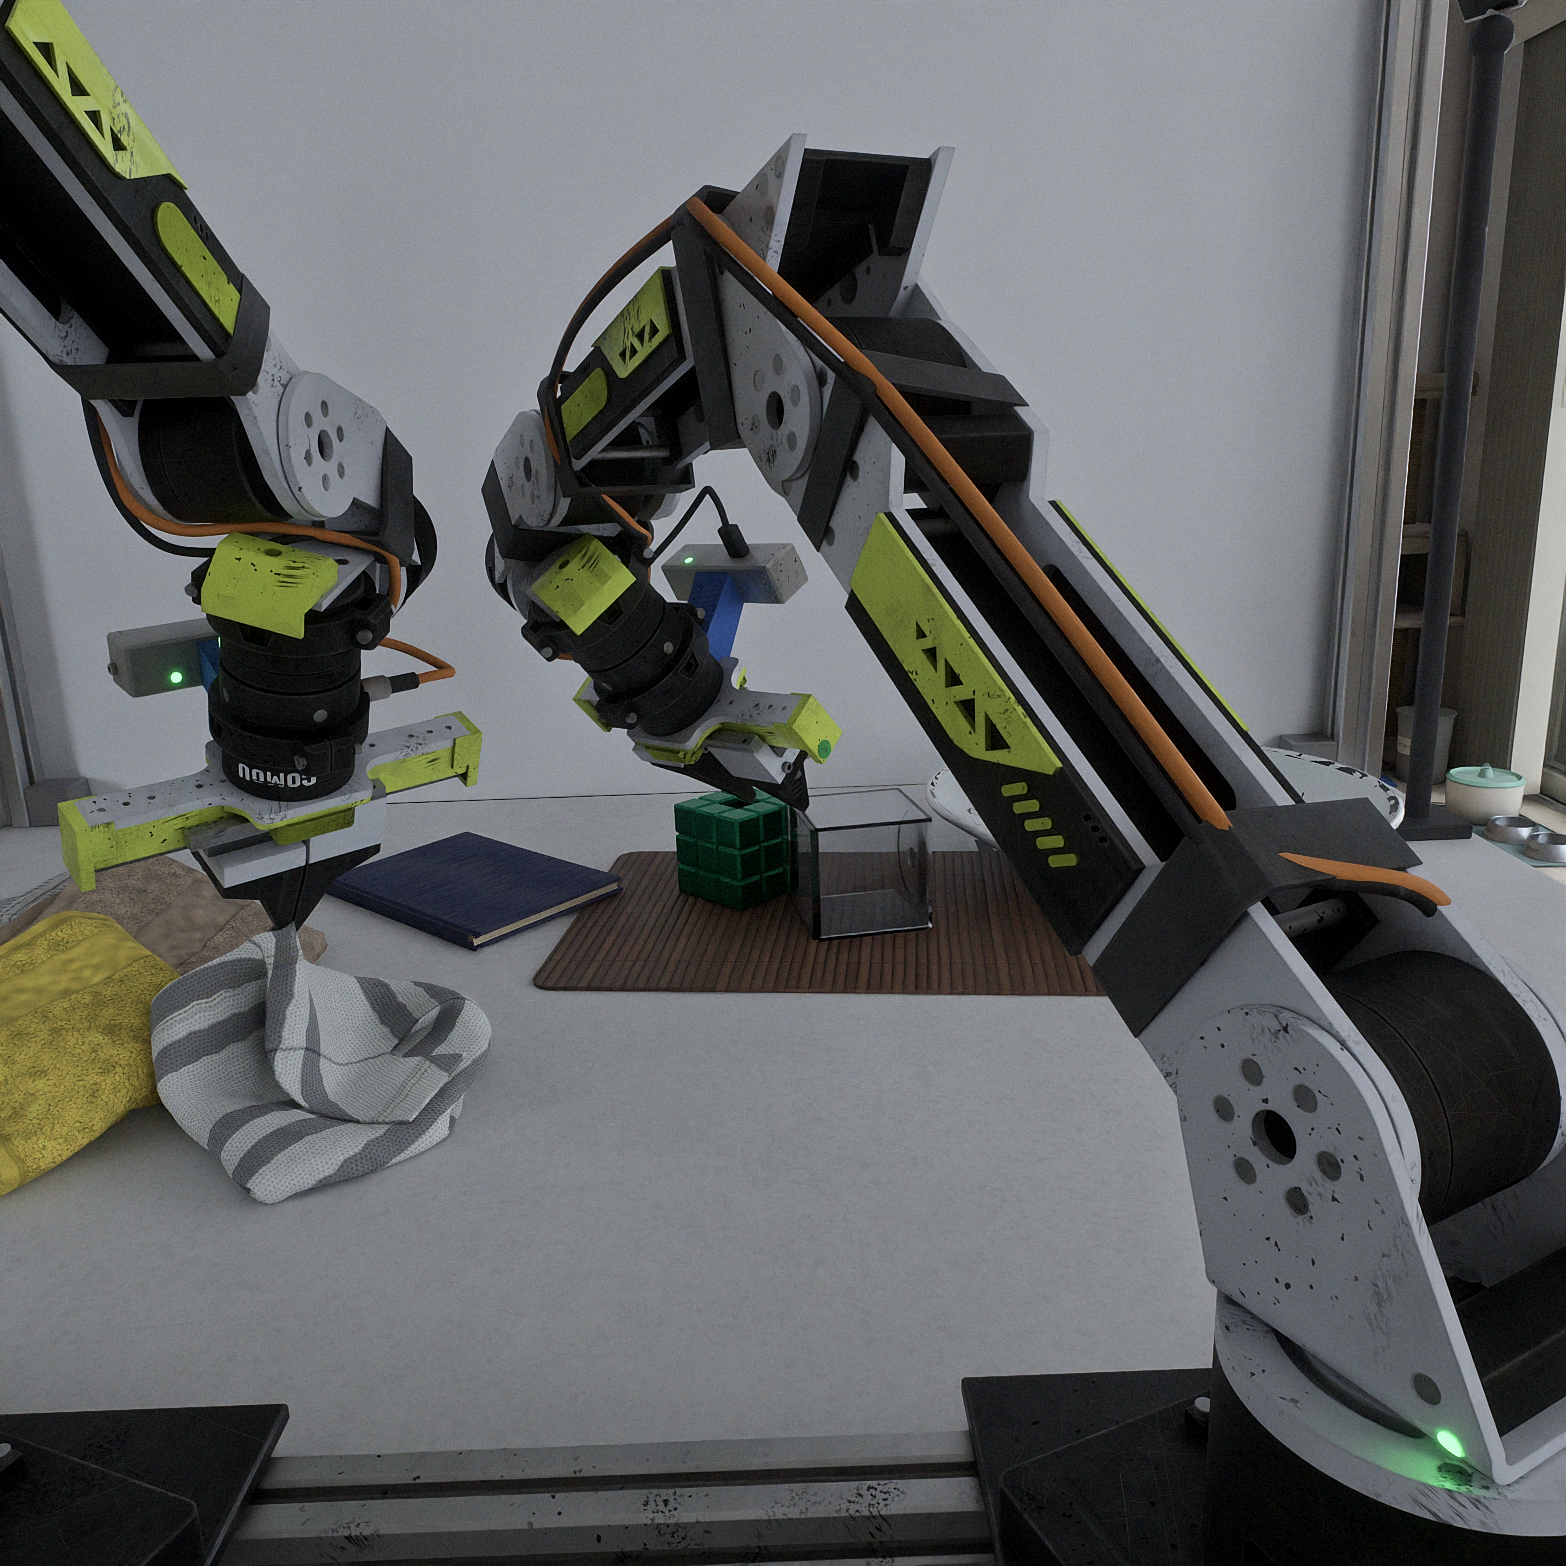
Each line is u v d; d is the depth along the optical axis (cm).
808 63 105.4
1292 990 27.7
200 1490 37.0
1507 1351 25.8
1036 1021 72.5
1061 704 39.1
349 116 105.9
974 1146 60.1
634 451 60.8
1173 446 113.6
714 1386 45.6
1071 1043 69.8
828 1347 47.3
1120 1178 57.2
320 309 109.7
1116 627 37.9
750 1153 60.2
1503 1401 25.5
